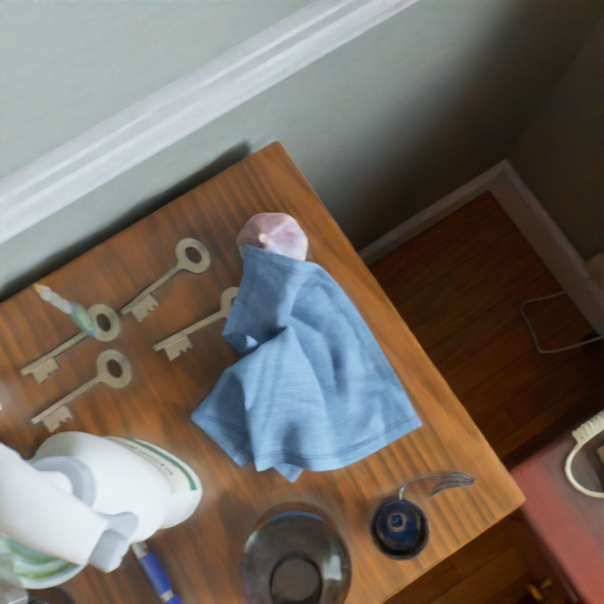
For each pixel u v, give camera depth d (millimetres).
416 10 593
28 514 262
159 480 394
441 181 1198
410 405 550
